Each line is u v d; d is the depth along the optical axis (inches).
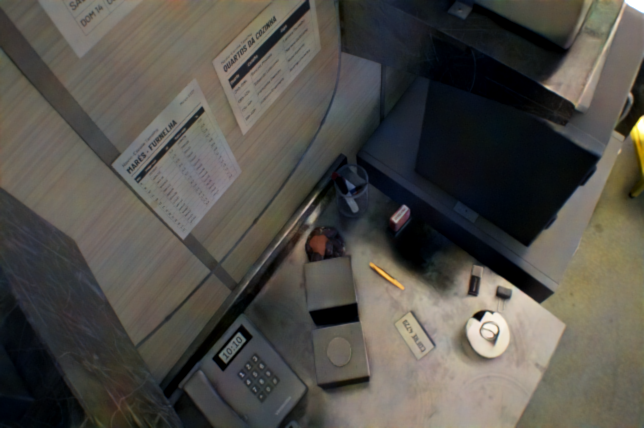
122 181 19.39
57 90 14.38
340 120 36.05
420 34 23.17
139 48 16.57
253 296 36.43
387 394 31.95
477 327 30.67
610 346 57.37
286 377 32.18
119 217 20.41
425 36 23.01
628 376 55.24
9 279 8.79
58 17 12.98
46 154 15.34
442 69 23.94
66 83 14.63
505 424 29.92
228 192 27.39
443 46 22.60
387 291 35.31
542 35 21.51
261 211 32.49
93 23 14.18
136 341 27.04
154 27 16.64
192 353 33.14
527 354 31.77
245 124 24.96
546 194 29.73
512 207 33.84
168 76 18.60
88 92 15.62
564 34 20.47
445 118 31.94
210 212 26.84
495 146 30.14
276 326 35.24
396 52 25.68
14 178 14.61
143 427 8.73
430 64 24.34
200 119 21.56
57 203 16.87
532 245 36.54
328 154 37.58
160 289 26.47
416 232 37.19
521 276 36.74
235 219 29.86
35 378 11.05
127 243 21.82
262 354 32.41
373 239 37.44
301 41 25.36
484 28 22.80
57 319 9.49
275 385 31.83
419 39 23.50
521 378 31.10
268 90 25.14
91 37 14.40
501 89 21.84
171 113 19.68
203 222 26.75
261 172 29.56
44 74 13.65
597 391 55.16
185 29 18.02
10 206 13.36
